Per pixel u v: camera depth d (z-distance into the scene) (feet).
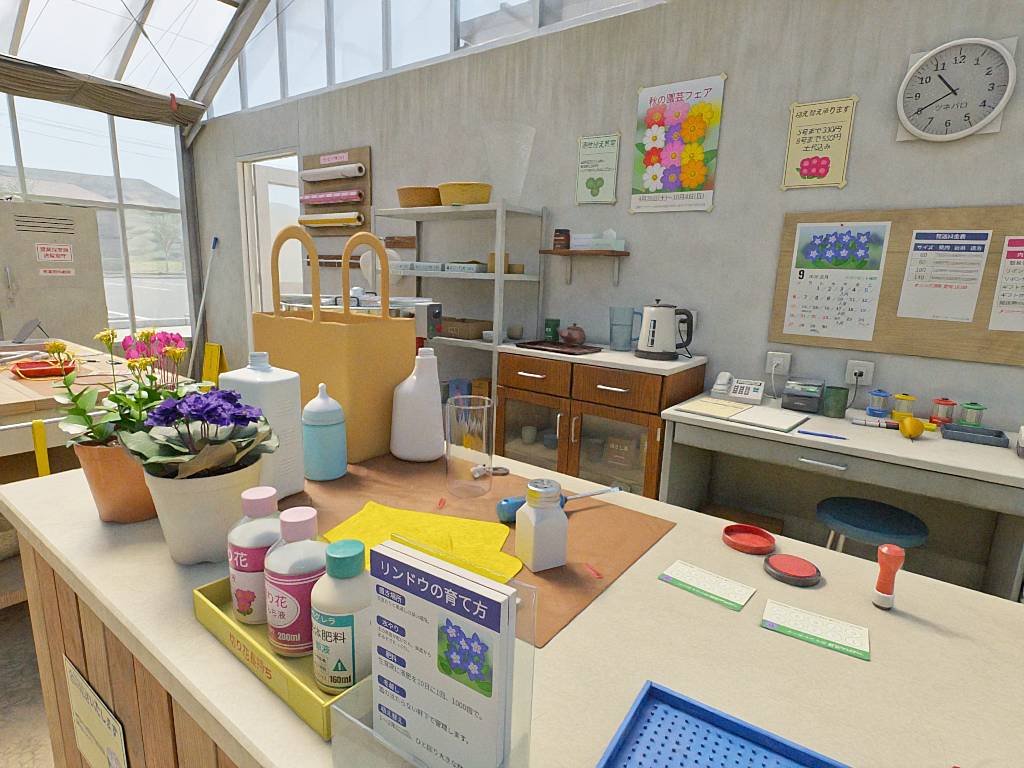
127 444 1.899
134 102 13.297
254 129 13.852
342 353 3.017
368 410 3.160
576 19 8.489
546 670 1.564
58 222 12.552
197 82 14.612
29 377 6.390
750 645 1.702
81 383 6.106
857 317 6.707
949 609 1.928
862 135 6.463
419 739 1.212
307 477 2.857
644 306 7.539
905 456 5.059
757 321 7.442
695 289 7.876
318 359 3.148
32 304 12.410
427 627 1.142
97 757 2.384
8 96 12.892
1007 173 5.775
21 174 13.271
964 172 5.975
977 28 5.752
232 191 14.884
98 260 13.263
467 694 1.109
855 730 1.392
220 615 1.605
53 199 13.804
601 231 8.615
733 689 1.517
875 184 6.457
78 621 2.269
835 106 6.564
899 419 6.311
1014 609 1.942
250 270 15.225
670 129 7.746
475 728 1.111
